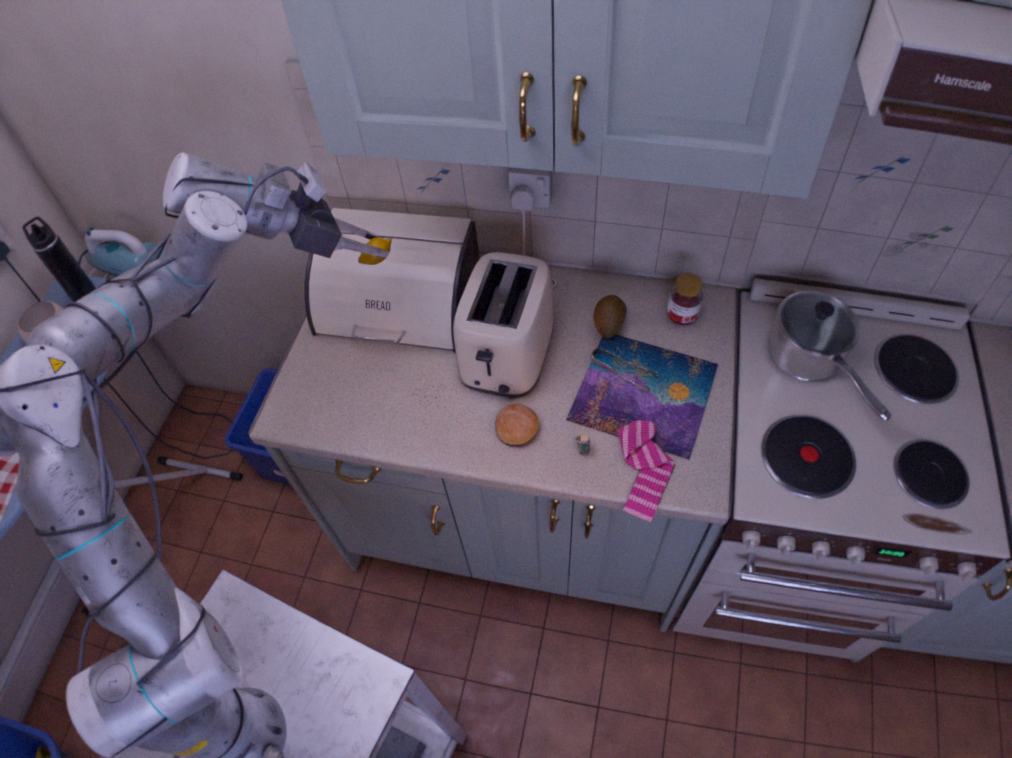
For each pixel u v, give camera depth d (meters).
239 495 2.403
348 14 0.944
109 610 0.769
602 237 1.590
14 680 1.925
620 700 1.936
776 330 1.449
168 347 2.495
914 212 1.329
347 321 1.558
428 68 0.989
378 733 1.115
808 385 1.454
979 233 1.325
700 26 0.848
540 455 1.392
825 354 1.369
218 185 1.063
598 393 1.466
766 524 1.296
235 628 1.233
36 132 1.692
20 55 1.481
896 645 1.786
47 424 0.745
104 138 1.665
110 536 0.775
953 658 1.913
